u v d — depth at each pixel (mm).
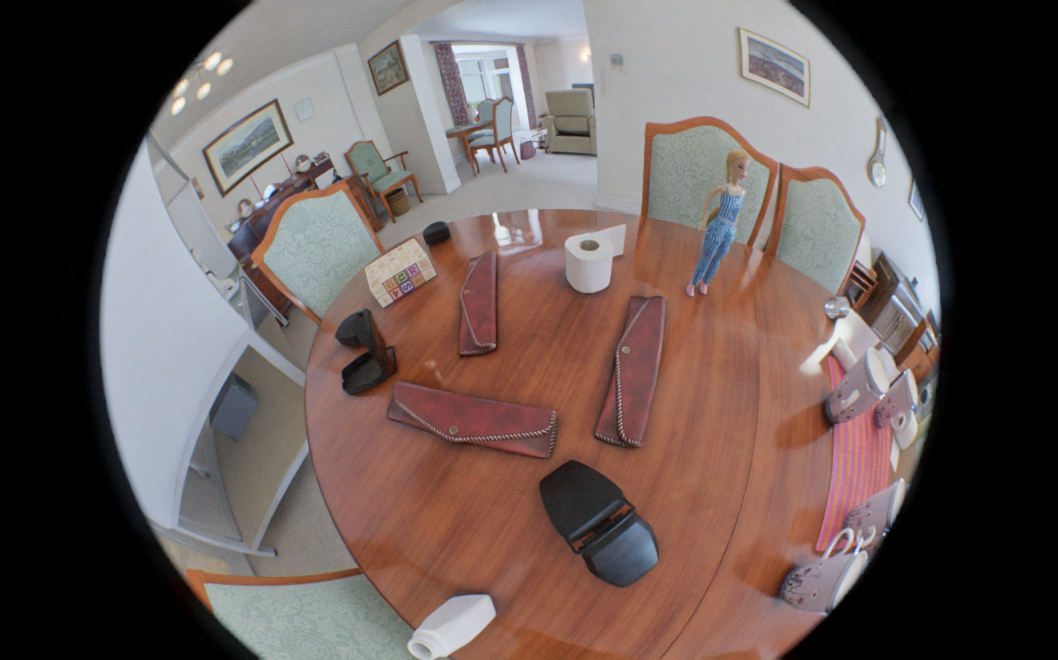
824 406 225
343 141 2097
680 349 373
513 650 139
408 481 310
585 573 207
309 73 1176
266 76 718
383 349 417
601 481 235
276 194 1552
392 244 2330
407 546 247
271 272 560
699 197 583
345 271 769
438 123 2313
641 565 178
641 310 413
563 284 504
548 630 159
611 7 680
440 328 482
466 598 185
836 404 186
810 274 456
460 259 614
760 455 235
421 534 259
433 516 276
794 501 165
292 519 798
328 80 1440
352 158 2205
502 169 3219
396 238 2397
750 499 203
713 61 680
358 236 786
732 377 322
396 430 363
